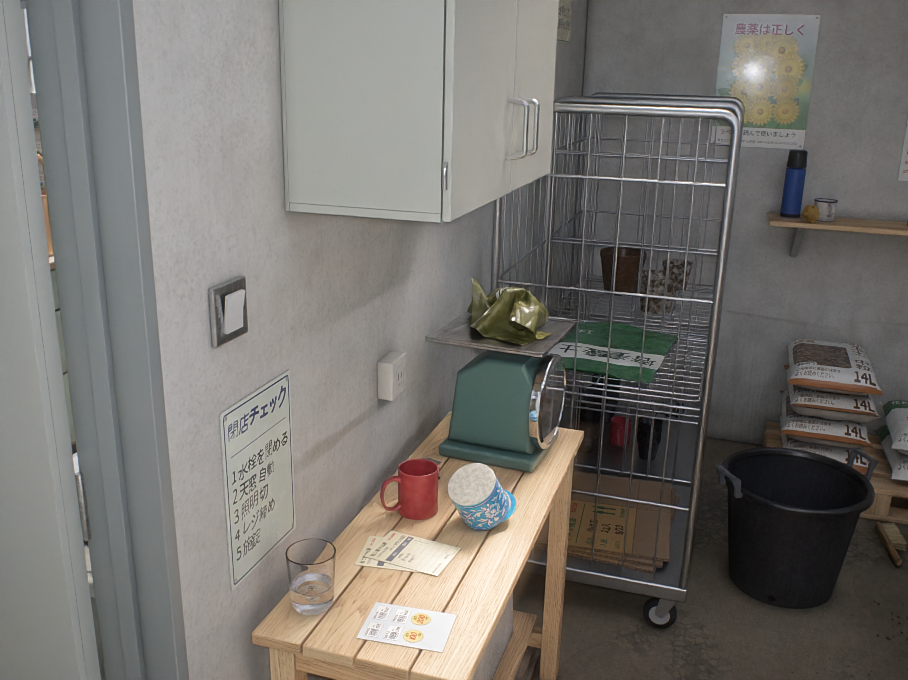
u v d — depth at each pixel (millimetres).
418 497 1719
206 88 1138
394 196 1310
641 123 3666
